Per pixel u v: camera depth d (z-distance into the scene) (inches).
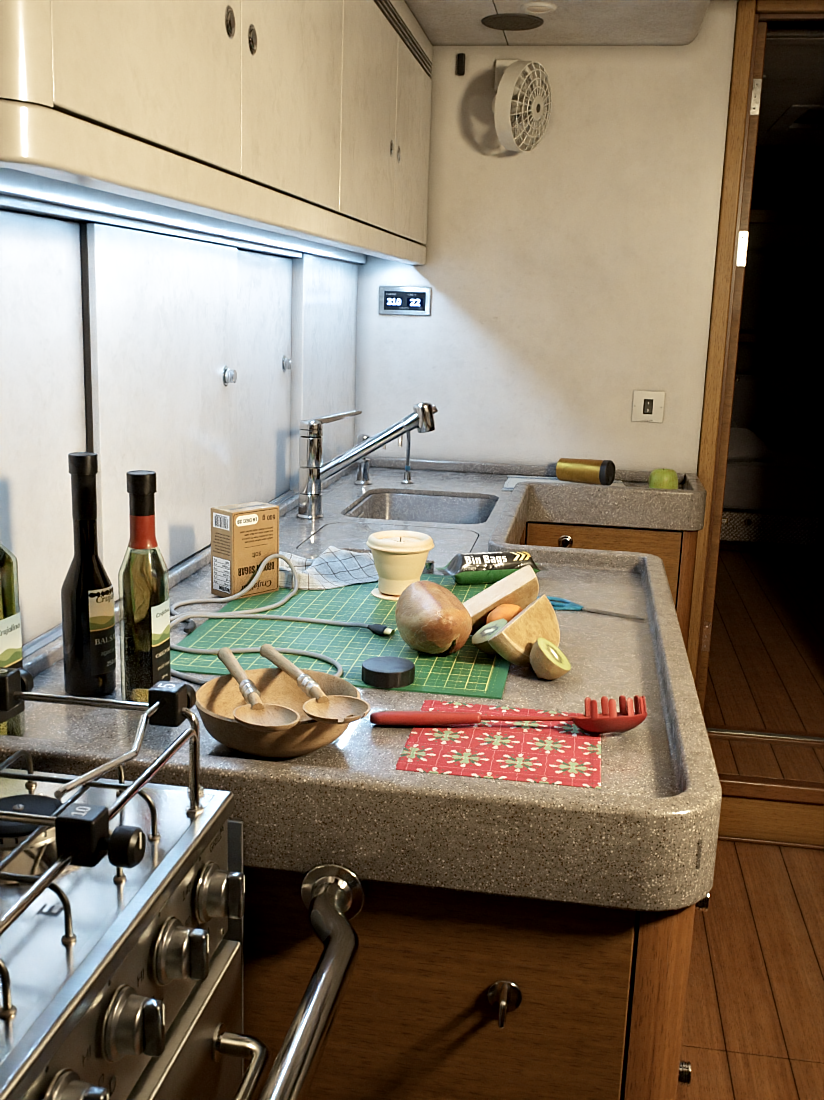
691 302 118.09
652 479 112.90
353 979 42.82
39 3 36.81
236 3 55.61
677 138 114.91
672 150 115.23
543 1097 42.57
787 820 116.62
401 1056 43.20
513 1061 42.45
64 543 59.22
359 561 76.13
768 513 222.17
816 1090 80.03
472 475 122.84
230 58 55.30
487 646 58.36
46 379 56.07
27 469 54.77
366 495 109.99
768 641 164.48
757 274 239.76
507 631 56.17
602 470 116.97
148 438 67.37
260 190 61.55
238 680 46.76
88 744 43.06
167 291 68.78
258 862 41.75
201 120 51.95
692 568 111.68
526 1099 42.70
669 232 116.97
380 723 48.71
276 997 43.55
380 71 91.06
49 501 57.25
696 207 116.02
